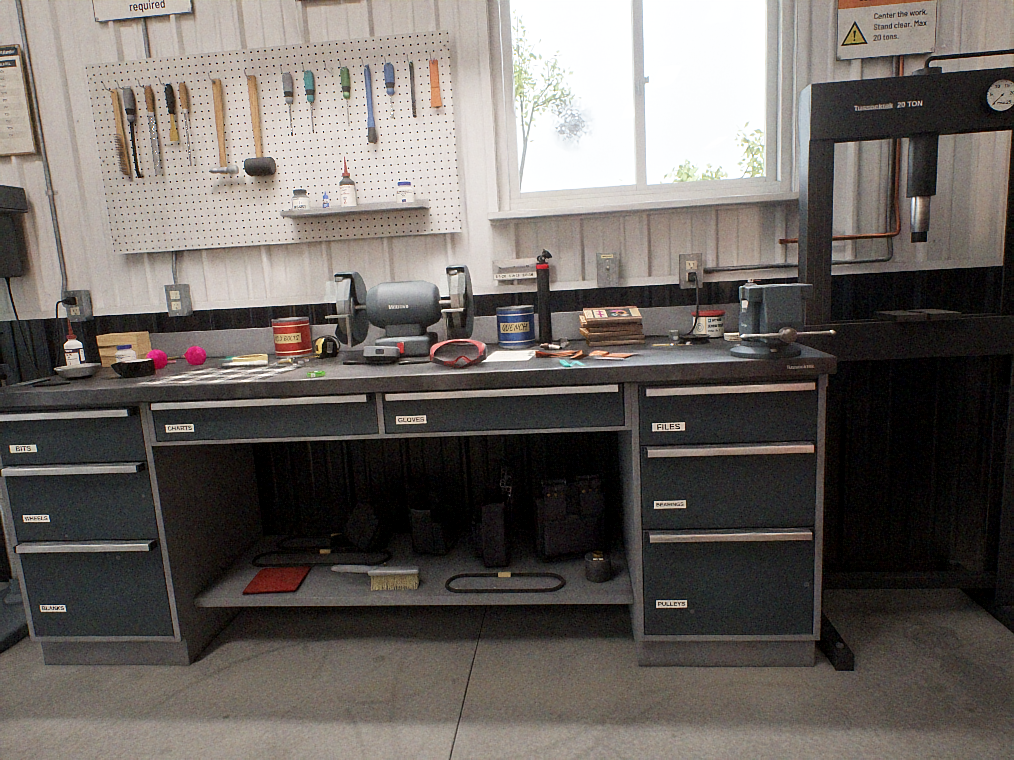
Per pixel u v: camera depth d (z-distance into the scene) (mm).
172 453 2038
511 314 2207
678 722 1705
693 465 1799
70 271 2538
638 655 1943
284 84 2270
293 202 2298
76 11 2367
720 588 1852
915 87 1826
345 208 2260
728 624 1868
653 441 1798
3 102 2424
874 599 2240
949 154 2181
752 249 2292
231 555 2358
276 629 2275
